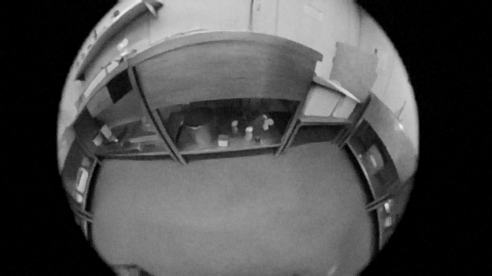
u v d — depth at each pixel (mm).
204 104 767
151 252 263
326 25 384
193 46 263
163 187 691
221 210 629
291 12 393
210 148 758
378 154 406
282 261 330
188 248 394
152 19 268
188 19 421
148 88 330
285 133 745
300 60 334
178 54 271
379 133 365
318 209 578
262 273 275
